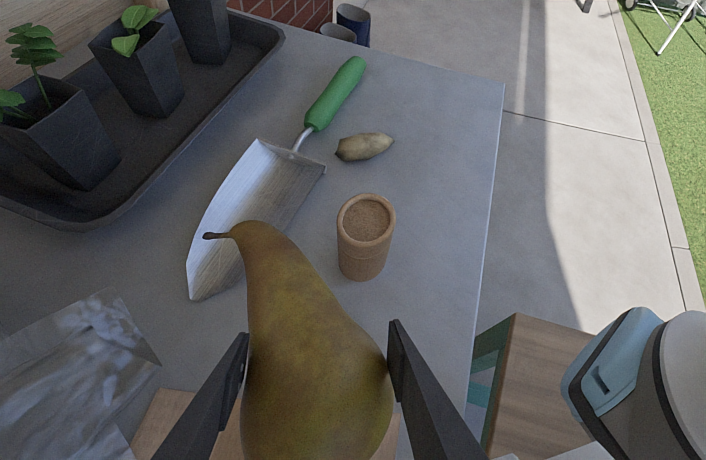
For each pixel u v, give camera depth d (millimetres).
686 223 1329
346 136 433
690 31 2684
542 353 327
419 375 113
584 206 1302
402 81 531
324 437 108
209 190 334
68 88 264
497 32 2062
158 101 356
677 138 1716
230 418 209
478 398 681
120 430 190
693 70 2254
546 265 1090
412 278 323
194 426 81
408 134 460
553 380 310
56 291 234
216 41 432
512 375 307
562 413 289
